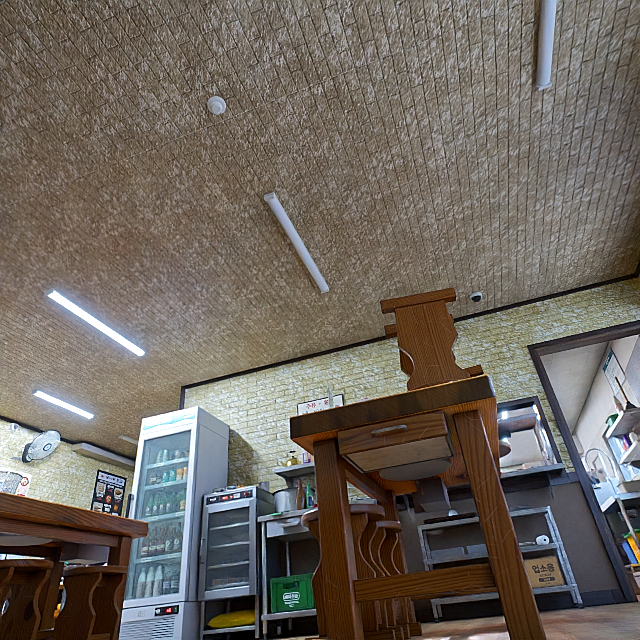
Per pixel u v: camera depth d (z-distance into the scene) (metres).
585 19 2.366
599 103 2.783
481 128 2.856
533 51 2.481
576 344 4.239
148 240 3.408
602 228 3.752
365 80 2.533
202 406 5.242
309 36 2.316
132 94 2.483
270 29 2.272
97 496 6.822
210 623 3.662
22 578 2.125
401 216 3.434
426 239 3.673
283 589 3.525
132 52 2.305
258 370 5.221
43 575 2.135
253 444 4.785
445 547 3.723
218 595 3.612
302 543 4.111
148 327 4.367
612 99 2.768
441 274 4.080
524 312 4.522
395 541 2.145
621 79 2.664
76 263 3.545
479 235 3.690
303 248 3.583
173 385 5.433
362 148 2.901
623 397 5.515
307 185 3.109
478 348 4.492
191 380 5.366
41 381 5.065
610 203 3.516
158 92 2.486
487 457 1.421
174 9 2.162
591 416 7.061
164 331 4.449
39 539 2.490
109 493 7.058
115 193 3.023
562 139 2.980
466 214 3.477
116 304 4.023
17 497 2.154
